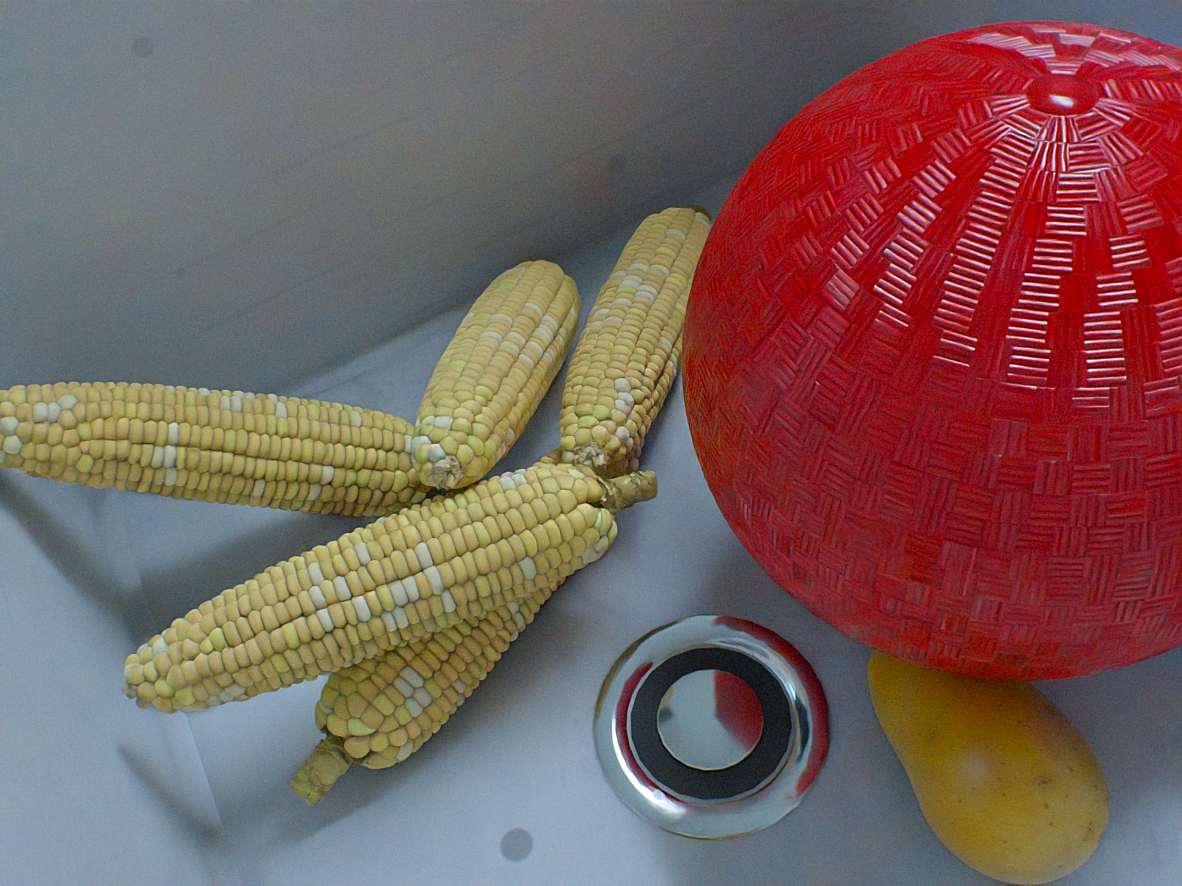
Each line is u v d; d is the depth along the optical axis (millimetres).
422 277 563
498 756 449
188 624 399
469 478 422
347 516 525
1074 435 291
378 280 552
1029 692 386
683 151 588
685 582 482
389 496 486
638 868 418
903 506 313
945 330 297
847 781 426
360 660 413
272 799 451
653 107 561
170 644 398
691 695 450
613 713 452
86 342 502
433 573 402
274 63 460
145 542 532
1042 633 327
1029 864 355
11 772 329
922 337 300
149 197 472
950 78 325
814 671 451
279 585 399
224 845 442
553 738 450
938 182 306
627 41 529
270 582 404
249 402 461
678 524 499
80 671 418
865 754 431
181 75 446
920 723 390
